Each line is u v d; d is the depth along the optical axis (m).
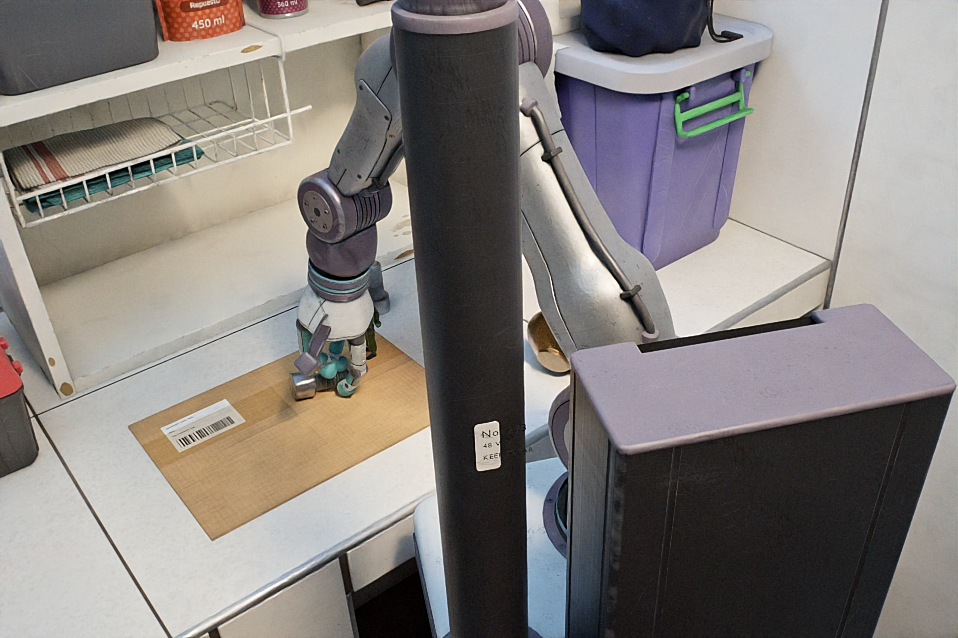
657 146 1.036
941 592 1.228
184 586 0.759
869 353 0.470
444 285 0.413
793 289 1.132
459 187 0.383
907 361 0.463
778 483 0.456
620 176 1.070
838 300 1.185
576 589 0.554
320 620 0.811
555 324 0.637
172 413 0.953
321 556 0.782
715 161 1.131
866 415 0.443
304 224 1.278
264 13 1.035
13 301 0.995
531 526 0.730
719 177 1.154
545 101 0.610
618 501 0.438
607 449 0.437
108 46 0.879
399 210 1.303
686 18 1.003
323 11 1.055
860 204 1.103
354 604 1.871
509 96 0.372
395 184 1.378
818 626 0.537
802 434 0.439
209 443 0.910
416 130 0.377
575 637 0.579
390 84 0.650
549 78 1.063
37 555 0.793
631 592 0.477
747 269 1.161
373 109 0.674
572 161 0.618
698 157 1.103
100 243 1.190
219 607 0.739
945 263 1.042
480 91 0.361
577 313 0.617
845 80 1.055
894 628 1.324
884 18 0.986
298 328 0.894
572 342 0.633
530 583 0.681
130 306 1.110
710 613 0.504
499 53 0.358
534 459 0.919
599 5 1.004
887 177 1.060
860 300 1.157
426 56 0.354
